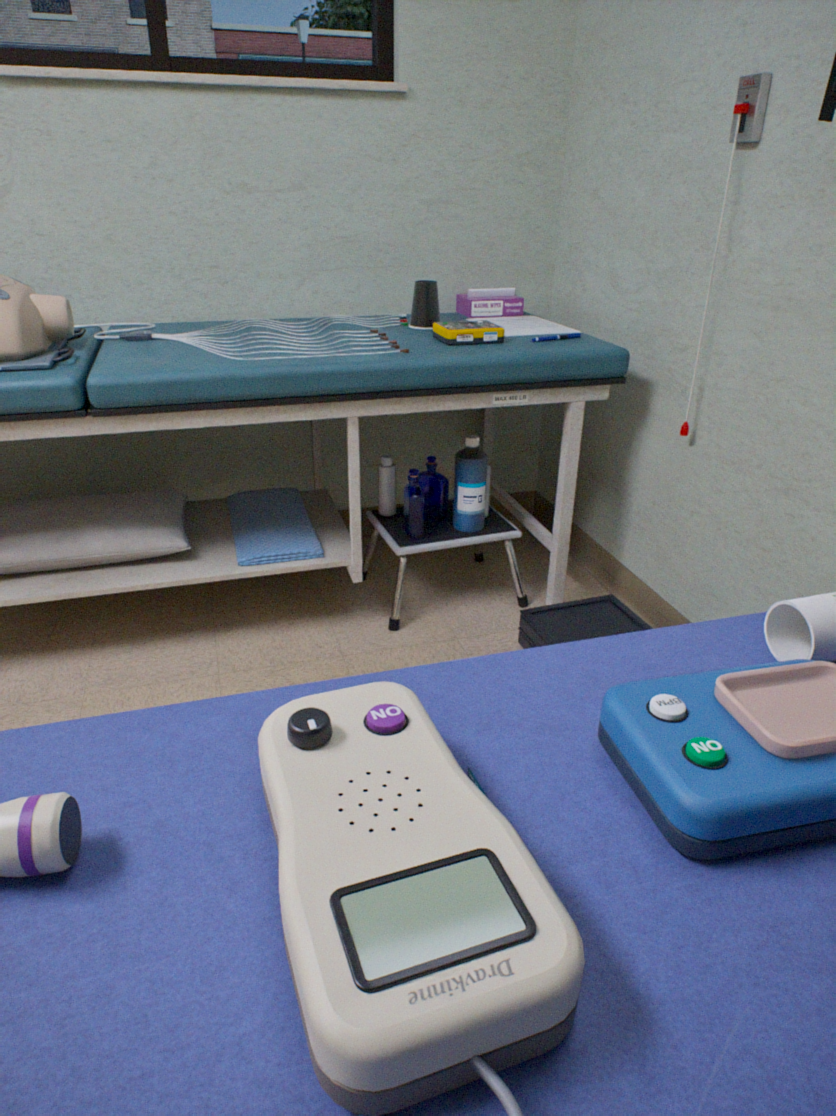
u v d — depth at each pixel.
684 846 0.255
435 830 0.231
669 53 1.705
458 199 2.180
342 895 0.208
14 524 1.847
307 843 0.226
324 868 0.218
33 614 2.081
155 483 2.295
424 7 1.953
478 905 0.206
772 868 0.256
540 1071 0.197
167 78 1.851
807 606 0.352
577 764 0.301
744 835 0.252
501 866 0.217
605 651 0.375
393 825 0.232
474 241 2.244
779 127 1.425
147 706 1.721
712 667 0.363
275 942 0.230
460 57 2.025
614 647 0.378
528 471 2.634
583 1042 0.204
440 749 0.264
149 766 0.298
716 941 0.231
